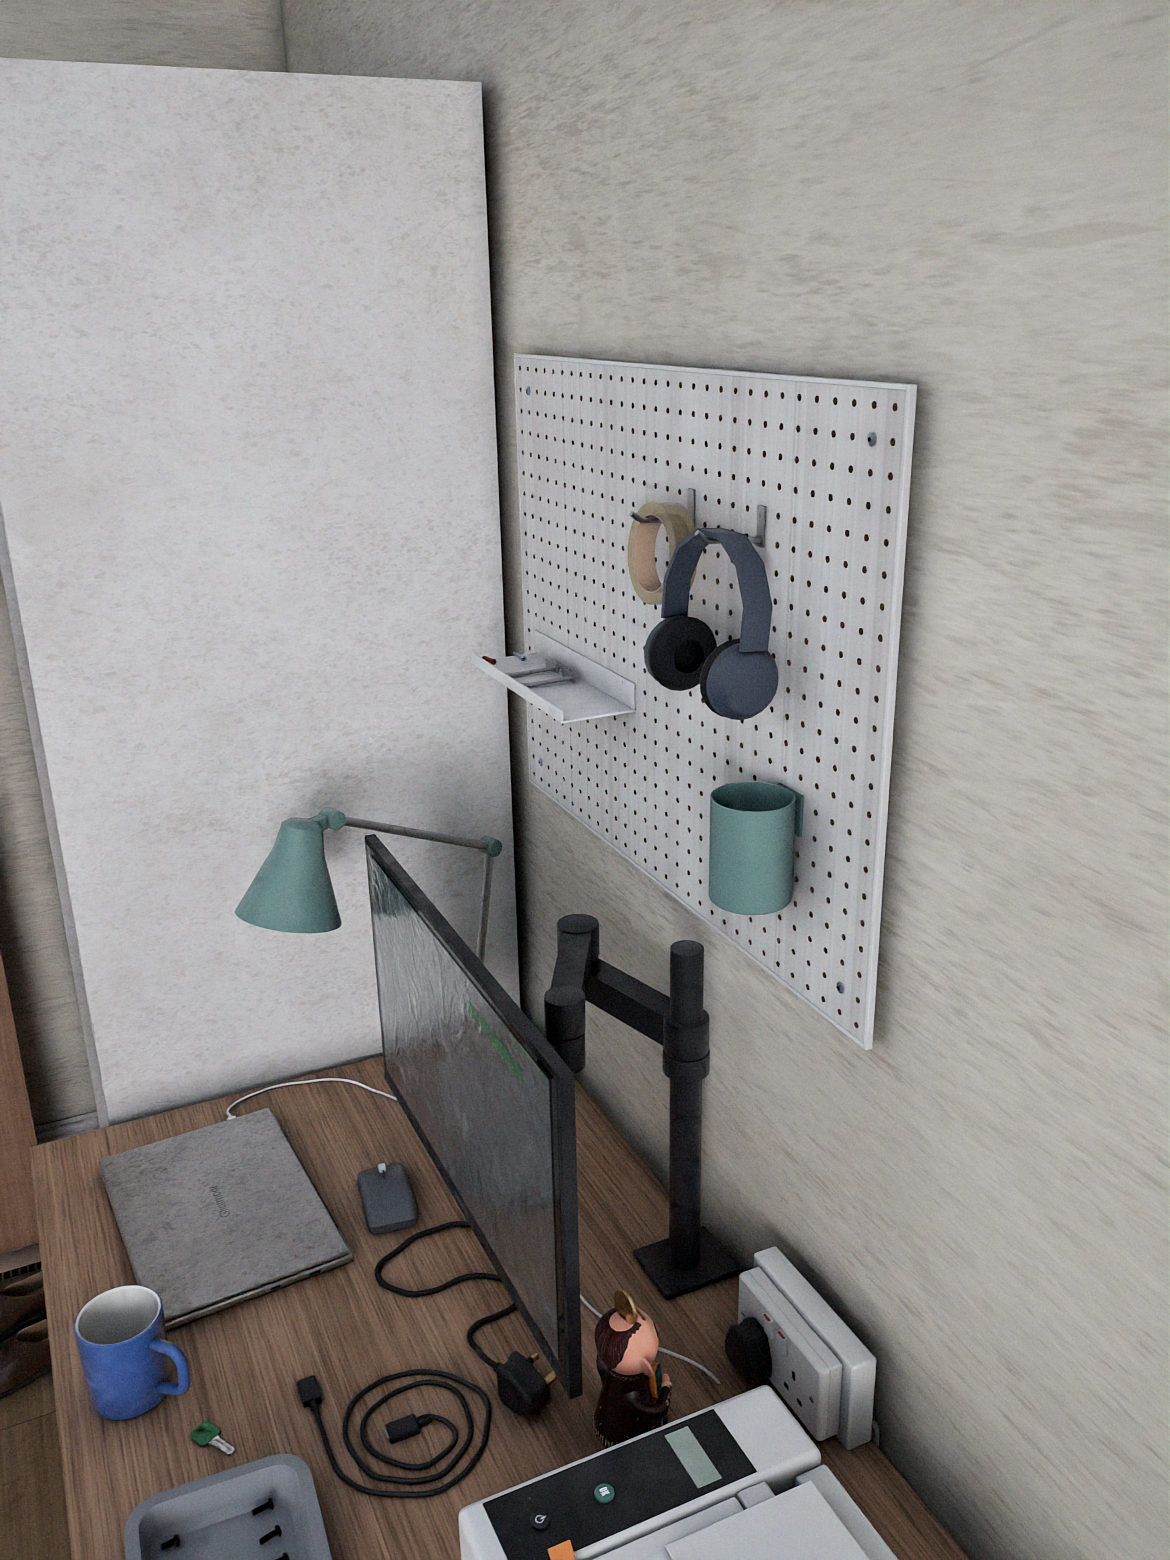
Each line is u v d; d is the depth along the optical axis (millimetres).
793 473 1096
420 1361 1344
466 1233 1524
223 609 1610
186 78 1418
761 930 1273
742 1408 1111
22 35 2192
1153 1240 895
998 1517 1114
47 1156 1681
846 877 1123
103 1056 1726
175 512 1551
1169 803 819
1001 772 954
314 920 1489
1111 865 872
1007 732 941
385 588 1688
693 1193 1414
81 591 1534
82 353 1457
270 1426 1272
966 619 961
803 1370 1228
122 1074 1745
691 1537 993
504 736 1829
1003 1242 1044
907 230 951
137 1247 1485
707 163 1174
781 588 1141
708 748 1309
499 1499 1033
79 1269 1484
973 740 976
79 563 1524
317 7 2141
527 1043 1064
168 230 1456
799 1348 1229
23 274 1410
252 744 1679
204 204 1463
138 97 1405
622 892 1613
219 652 1624
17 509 1479
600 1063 1776
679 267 1246
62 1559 1971
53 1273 1479
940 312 933
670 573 1201
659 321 1298
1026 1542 1084
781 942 1242
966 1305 1103
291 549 1622
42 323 1432
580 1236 1515
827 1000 1184
